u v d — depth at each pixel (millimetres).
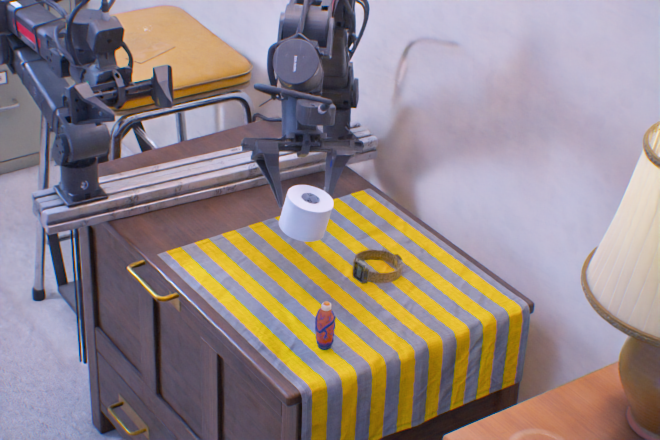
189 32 2831
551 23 2142
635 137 2056
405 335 2125
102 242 2520
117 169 2535
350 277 2257
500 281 2262
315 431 2049
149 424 2547
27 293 3191
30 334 3059
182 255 2298
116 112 2626
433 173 2507
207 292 2209
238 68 2718
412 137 2532
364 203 2456
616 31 2030
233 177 2462
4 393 2884
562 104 2170
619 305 1728
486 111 2332
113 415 2595
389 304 2196
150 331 2424
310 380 2022
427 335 2125
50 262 3302
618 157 2097
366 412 2094
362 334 2126
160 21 2870
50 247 3072
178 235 2351
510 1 2207
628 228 1722
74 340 3045
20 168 3668
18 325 3086
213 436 2318
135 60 2705
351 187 2504
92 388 2749
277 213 2421
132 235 2347
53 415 2829
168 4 3200
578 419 1907
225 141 2637
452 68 2378
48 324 3092
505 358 2224
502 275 2417
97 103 2047
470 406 2274
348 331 2132
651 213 1684
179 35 2814
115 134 2641
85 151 2285
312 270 2271
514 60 2237
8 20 2396
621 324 1715
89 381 2753
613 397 1950
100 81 2108
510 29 2225
